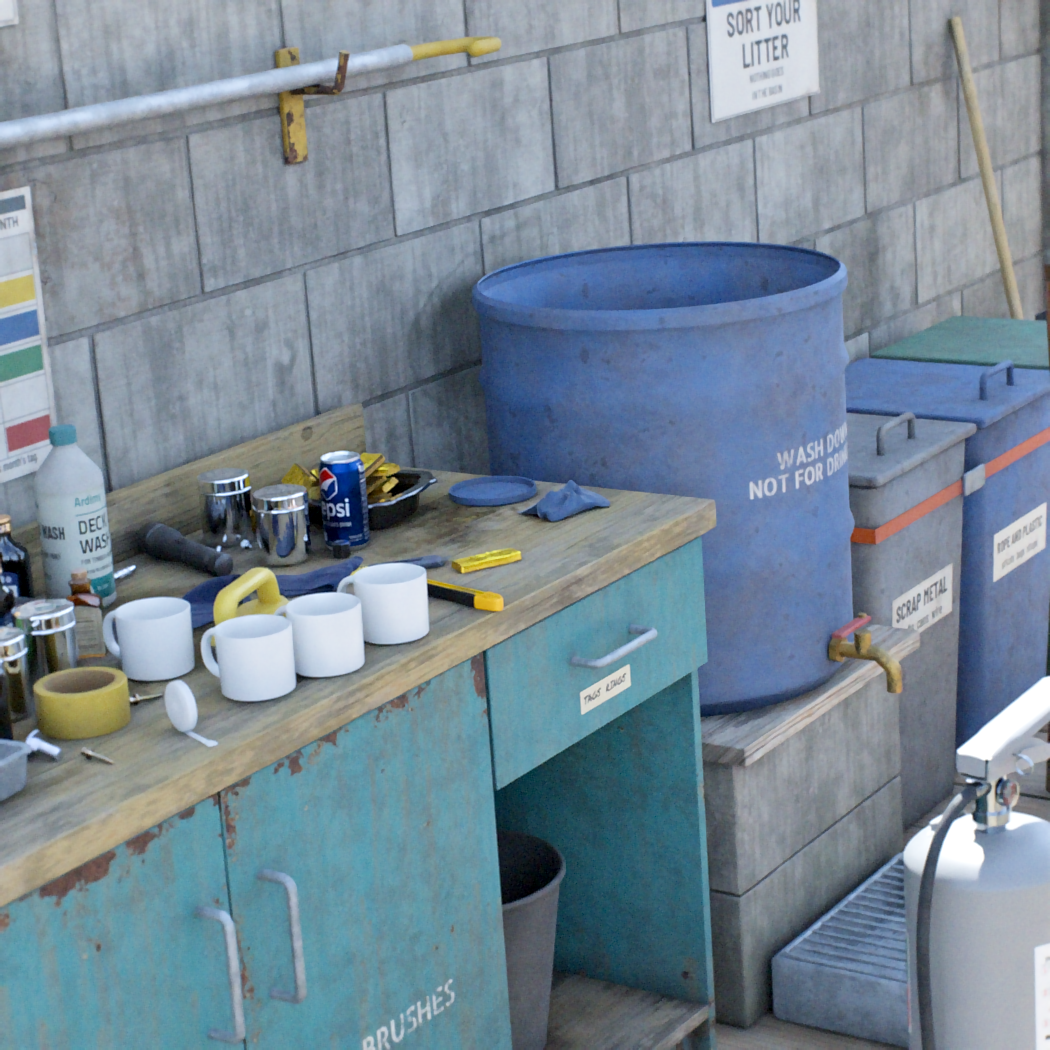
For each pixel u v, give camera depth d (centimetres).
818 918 404.3
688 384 370.4
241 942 277.3
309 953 287.5
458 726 307.6
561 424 377.2
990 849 292.1
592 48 434.2
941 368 498.3
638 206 451.3
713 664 382.0
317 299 379.3
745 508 377.1
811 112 501.2
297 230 374.0
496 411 389.3
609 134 441.2
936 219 552.7
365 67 372.4
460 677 306.9
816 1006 385.9
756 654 383.5
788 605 384.5
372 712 293.0
